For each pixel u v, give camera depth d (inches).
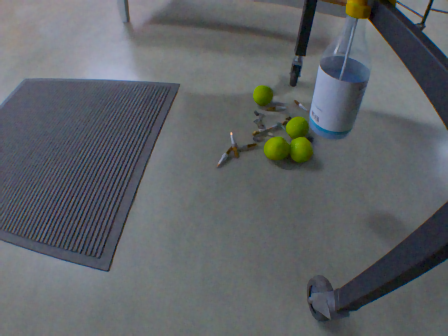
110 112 34.54
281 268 22.99
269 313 20.46
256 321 20.02
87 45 47.83
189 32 51.16
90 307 19.73
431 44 9.37
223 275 22.43
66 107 35.11
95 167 28.74
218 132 33.25
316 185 28.85
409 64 10.33
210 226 25.36
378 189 28.79
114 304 20.15
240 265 23.07
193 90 38.50
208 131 33.29
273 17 58.60
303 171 29.99
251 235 24.95
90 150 30.20
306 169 30.19
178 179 28.60
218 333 19.31
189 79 40.27
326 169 30.32
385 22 12.20
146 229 24.78
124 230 24.55
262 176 29.32
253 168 29.96
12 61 45.15
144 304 20.41
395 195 28.32
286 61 45.19
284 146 28.94
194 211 26.29
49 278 20.82
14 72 42.28
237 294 21.42
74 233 23.73
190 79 40.28
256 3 64.67
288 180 29.13
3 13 68.24
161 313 20.05
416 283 21.78
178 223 25.38
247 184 28.58
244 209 26.68
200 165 29.91
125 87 38.15
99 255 22.47
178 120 34.34
